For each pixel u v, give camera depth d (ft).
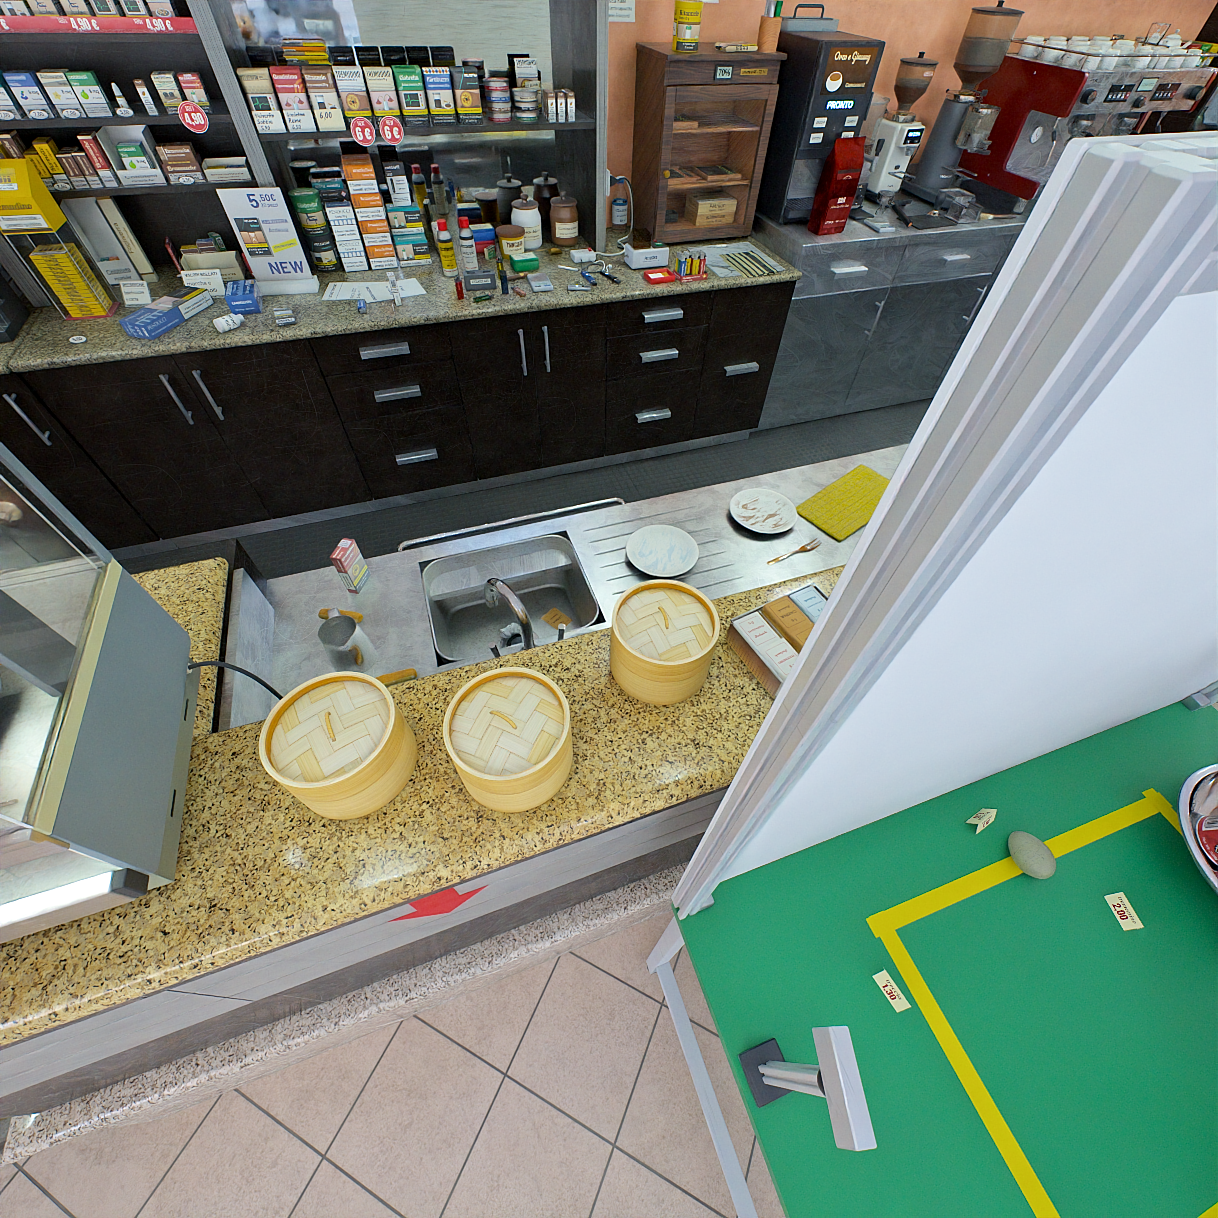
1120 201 0.475
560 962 4.973
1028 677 1.850
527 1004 4.771
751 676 2.696
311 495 7.256
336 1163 4.125
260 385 6.063
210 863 2.087
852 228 7.551
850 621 0.951
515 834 2.191
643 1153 4.214
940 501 0.701
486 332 6.461
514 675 2.289
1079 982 2.795
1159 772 3.531
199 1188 4.022
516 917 3.687
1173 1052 2.629
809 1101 2.475
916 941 2.886
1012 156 8.123
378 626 3.457
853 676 0.987
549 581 4.353
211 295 6.122
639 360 7.413
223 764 2.330
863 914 2.958
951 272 8.268
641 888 4.135
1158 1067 2.592
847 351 8.722
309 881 2.060
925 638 1.242
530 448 7.869
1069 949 2.887
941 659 1.394
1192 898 3.063
